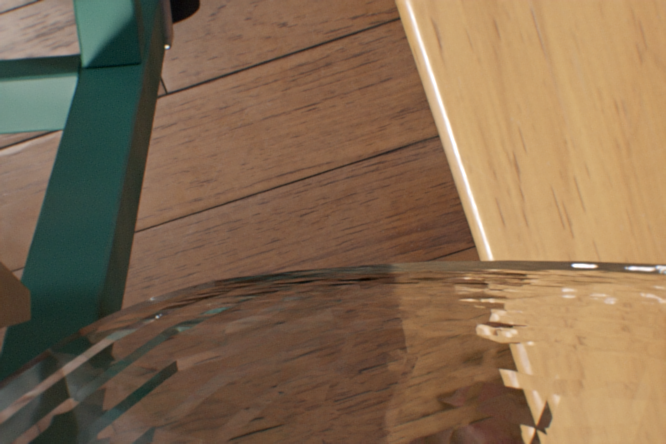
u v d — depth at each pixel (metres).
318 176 1.167
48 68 0.924
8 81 0.915
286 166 1.164
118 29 0.905
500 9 0.343
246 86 1.139
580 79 0.349
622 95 0.351
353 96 1.144
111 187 0.780
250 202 1.174
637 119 0.353
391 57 1.133
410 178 1.169
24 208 1.172
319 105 1.146
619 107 0.352
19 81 0.915
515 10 0.343
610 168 0.358
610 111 0.352
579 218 0.362
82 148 0.821
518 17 0.344
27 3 1.112
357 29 1.124
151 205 1.173
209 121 1.149
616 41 0.346
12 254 1.186
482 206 0.361
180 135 1.152
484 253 0.366
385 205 1.177
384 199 1.175
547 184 0.359
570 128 0.354
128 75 0.902
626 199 0.361
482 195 0.360
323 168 1.165
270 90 1.141
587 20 0.344
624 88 0.350
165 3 1.021
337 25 1.123
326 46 1.129
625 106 0.352
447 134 0.354
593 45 0.346
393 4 1.118
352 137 1.156
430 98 0.352
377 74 1.138
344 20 1.122
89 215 0.756
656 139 0.355
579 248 0.365
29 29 1.120
